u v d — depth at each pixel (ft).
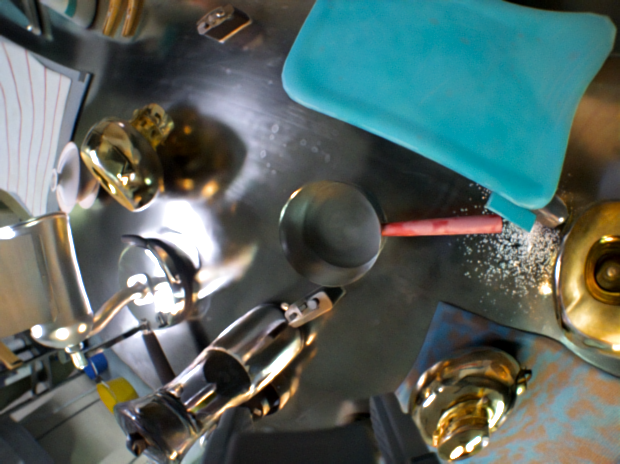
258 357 0.897
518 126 0.560
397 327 1.033
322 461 0.183
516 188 0.582
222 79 1.092
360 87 0.659
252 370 0.859
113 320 1.546
